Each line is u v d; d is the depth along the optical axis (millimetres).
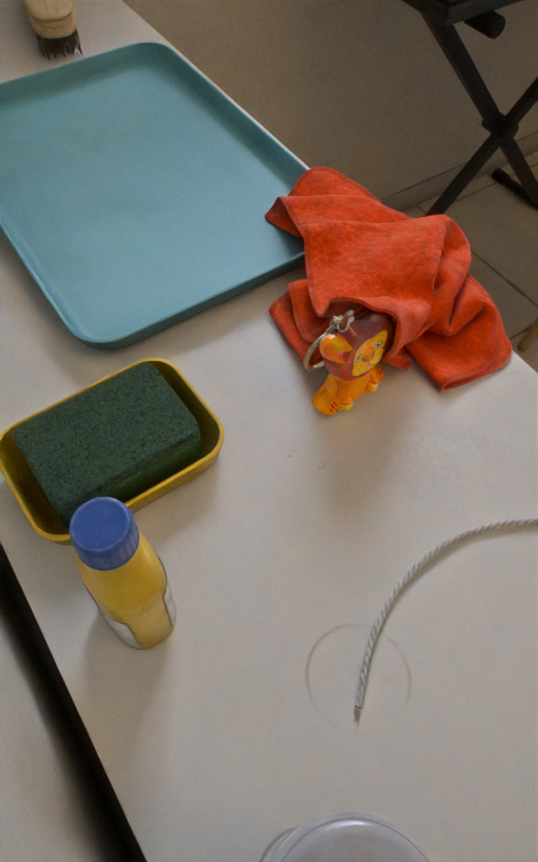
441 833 301
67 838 272
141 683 335
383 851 159
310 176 535
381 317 379
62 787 310
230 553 375
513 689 336
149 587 285
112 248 513
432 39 1384
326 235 473
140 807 305
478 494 399
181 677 337
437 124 1598
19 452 403
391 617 356
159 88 643
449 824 303
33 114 615
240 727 324
